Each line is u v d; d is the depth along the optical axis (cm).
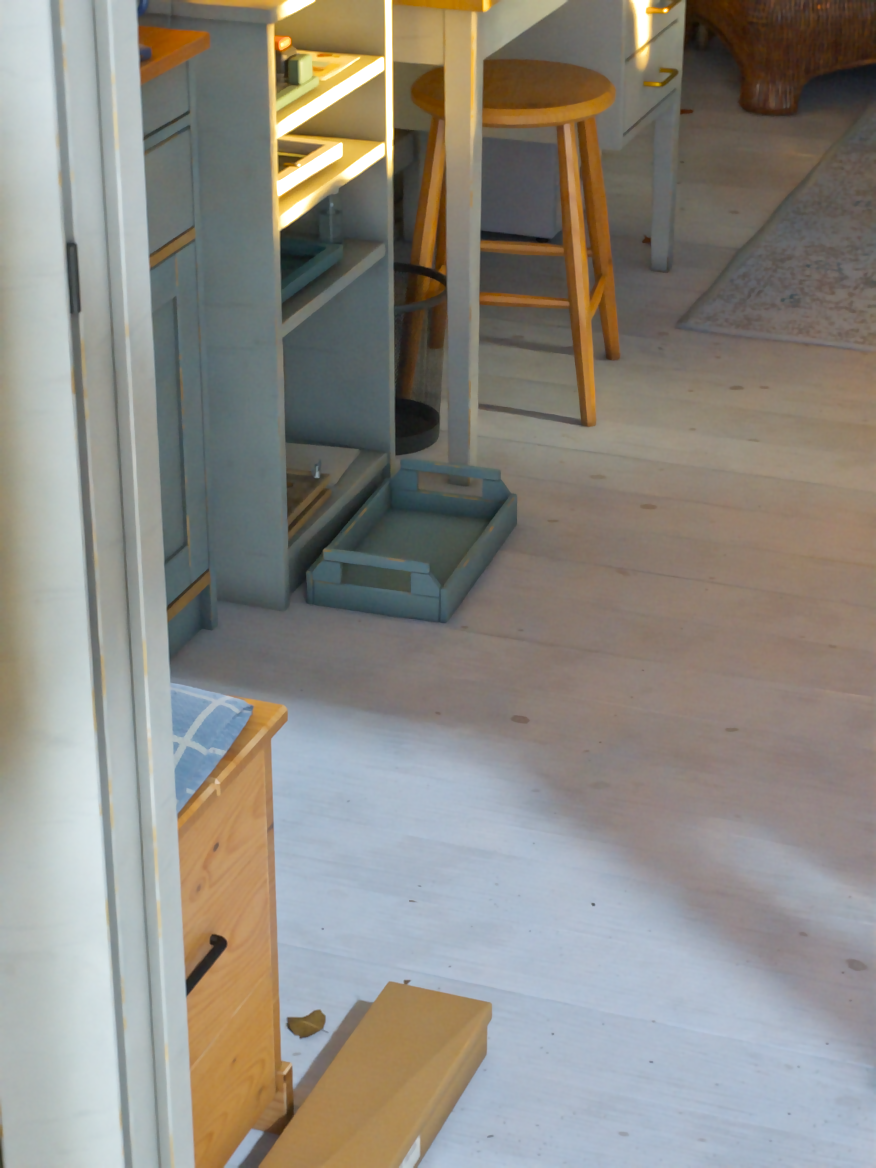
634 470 405.2
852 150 557.5
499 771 321.5
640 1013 275.6
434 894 296.5
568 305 415.7
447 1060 258.1
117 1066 187.4
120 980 189.6
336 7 365.3
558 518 389.0
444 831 308.8
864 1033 272.3
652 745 327.3
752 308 469.2
